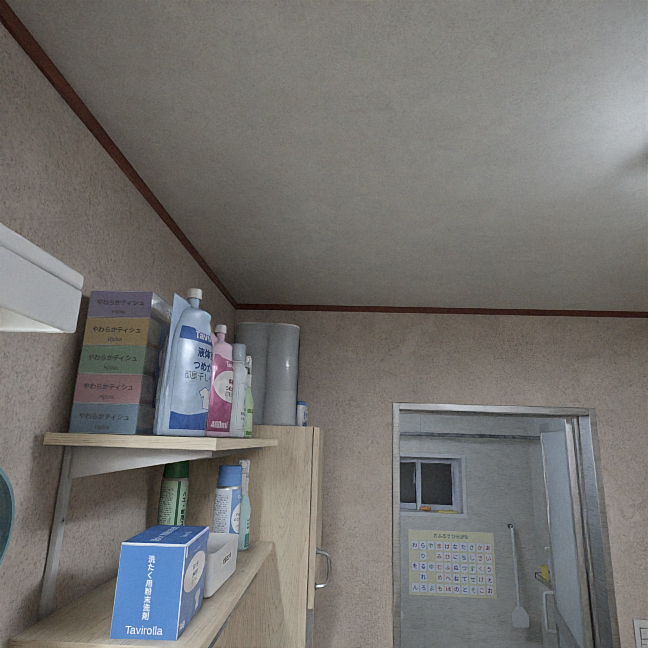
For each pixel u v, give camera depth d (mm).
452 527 3340
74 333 817
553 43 664
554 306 1902
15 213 665
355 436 1861
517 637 3156
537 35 652
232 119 845
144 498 1123
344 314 1986
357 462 1837
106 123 868
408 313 1976
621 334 1918
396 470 1818
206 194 1111
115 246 956
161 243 1193
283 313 1998
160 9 631
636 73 712
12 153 657
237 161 974
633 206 1100
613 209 1117
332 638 1691
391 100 785
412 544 3321
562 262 1447
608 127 833
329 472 1832
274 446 1408
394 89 760
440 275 1595
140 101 807
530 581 3235
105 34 674
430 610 3216
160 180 1057
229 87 768
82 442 712
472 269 1530
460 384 1895
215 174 1025
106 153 912
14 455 674
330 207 1154
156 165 998
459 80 737
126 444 708
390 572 1736
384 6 616
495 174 989
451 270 1545
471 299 1847
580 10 612
